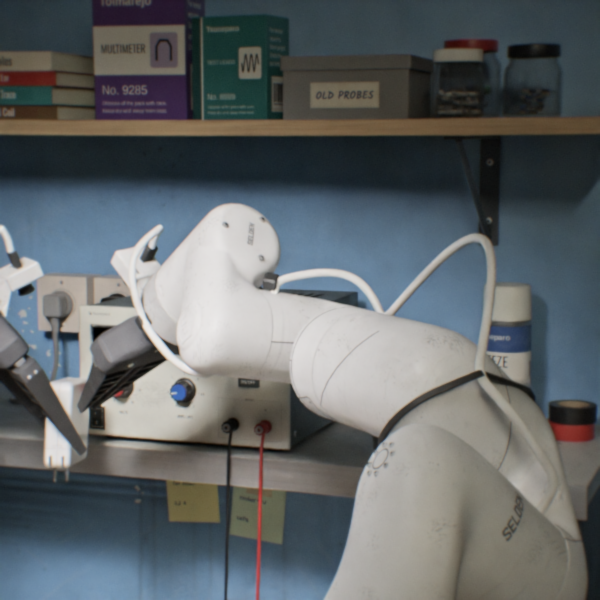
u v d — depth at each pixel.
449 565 0.761
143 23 1.663
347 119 1.502
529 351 1.608
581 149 1.625
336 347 0.959
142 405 1.536
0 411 1.734
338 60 1.537
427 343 0.897
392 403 0.897
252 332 1.106
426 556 0.758
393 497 0.777
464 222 1.682
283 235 1.766
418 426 0.810
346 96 1.541
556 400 1.601
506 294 1.587
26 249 1.899
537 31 1.627
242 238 1.148
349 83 1.538
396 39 1.686
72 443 1.384
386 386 0.900
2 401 1.798
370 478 0.803
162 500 1.872
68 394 1.392
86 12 1.826
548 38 1.623
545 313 1.661
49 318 1.851
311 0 1.717
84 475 1.909
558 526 0.883
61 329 1.847
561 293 1.652
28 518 1.948
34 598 1.960
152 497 1.877
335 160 1.730
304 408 1.528
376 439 1.568
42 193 1.880
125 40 1.672
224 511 1.841
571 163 1.630
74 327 1.840
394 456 0.796
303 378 0.988
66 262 1.880
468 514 0.783
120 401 1.545
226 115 1.635
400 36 1.683
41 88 1.657
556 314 1.657
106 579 1.916
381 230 1.720
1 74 1.676
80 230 1.867
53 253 1.885
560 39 1.619
